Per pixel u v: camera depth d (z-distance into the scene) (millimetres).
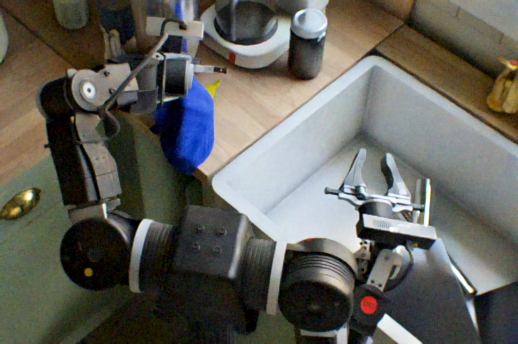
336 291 1068
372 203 1338
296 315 1107
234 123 1652
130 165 1883
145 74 1226
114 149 1899
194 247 1076
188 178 2058
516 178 1663
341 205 1826
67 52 1764
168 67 1290
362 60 1785
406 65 1764
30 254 1830
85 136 1116
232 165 1598
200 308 1128
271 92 1706
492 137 1658
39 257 1863
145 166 1875
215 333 1253
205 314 1139
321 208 1819
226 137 1628
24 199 1661
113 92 1149
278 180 1750
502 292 1641
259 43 1730
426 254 1658
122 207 2097
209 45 1764
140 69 1126
